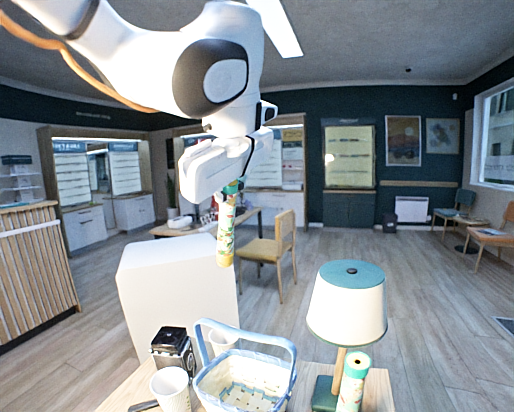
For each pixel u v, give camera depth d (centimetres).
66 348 145.7
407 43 234.5
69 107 342.3
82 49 20.4
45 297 160.4
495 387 107.0
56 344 148.8
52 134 300.5
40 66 237.0
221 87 24.1
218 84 23.6
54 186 301.7
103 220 389.2
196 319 108.4
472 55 250.0
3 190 250.4
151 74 21.6
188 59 20.2
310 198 461.0
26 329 148.8
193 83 21.5
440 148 368.4
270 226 460.3
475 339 138.6
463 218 287.0
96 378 123.3
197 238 131.5
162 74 21.0
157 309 99.7
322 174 445.2
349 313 34.8
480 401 100.9
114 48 22.7
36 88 289.2
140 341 98.0
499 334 140.5
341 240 382.0
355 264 42.8
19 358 136.3
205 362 45.8
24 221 147.7
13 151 272.3
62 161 335.3
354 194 401.2
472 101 317.3
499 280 207.5
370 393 46.3
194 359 55.7
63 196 340.5
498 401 100.9
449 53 248.2
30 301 150.2
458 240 334.7
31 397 111.5
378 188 418.3
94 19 19.5
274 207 444.7
